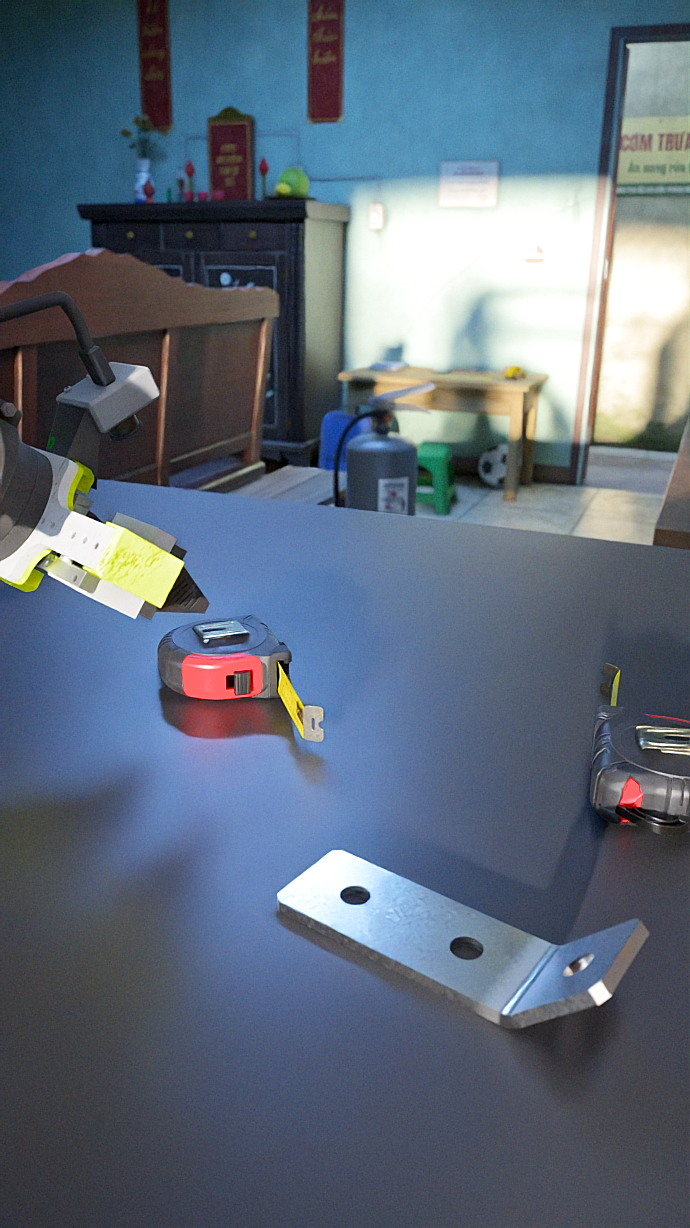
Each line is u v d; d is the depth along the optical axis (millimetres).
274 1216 233
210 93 4797
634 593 685
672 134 5085
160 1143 252
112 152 5117
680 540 1199
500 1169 246
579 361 4552
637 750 407
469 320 4688
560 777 438
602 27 4032
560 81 4168
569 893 357
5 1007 298
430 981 307
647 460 5435
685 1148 252
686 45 4917
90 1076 273
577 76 4135
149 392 429
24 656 562
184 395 2611
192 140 4920
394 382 4423
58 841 385
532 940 325
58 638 590
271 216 4344
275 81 4651
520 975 308
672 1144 253
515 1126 259
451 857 378
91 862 372
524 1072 277
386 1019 296
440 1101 267
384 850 382
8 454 383
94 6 4873
